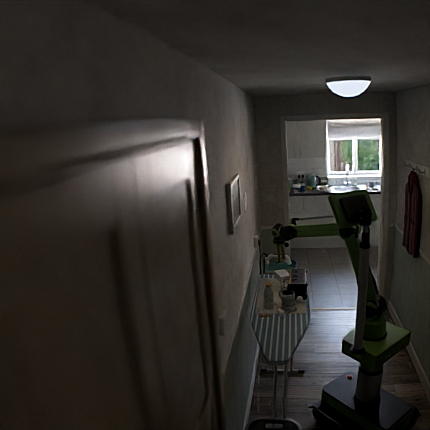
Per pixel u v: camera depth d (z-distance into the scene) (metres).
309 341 3.495
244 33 0.936
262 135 3.757
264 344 2.036
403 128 3.241
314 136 5.795
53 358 0.505
